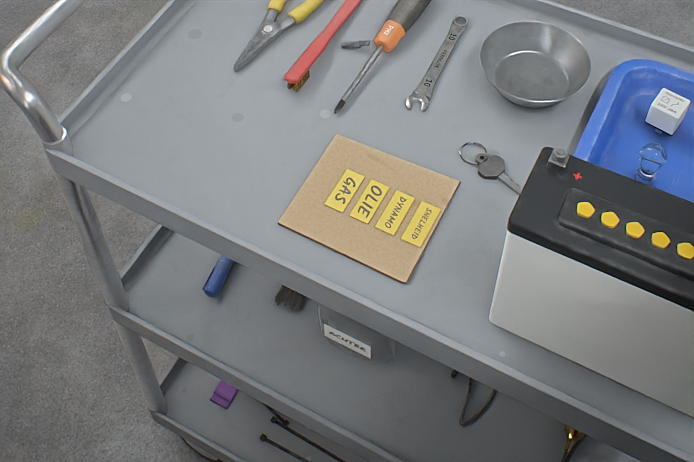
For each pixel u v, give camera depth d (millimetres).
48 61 2054
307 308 1130
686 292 627
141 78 979
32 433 1493
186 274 1166
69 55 2065
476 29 1016
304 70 953
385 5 1046
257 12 1043
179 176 892
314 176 883
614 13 2112
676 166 881
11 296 1662
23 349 1592
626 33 984
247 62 989
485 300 795
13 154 1880
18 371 1565
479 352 763
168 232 1207
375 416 1038
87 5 2174
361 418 1037
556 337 743
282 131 926
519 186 869
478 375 754
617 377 737
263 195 874
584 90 953
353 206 858
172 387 1384
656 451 692
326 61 989
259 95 959
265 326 1115
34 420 1508
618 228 656
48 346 1595
